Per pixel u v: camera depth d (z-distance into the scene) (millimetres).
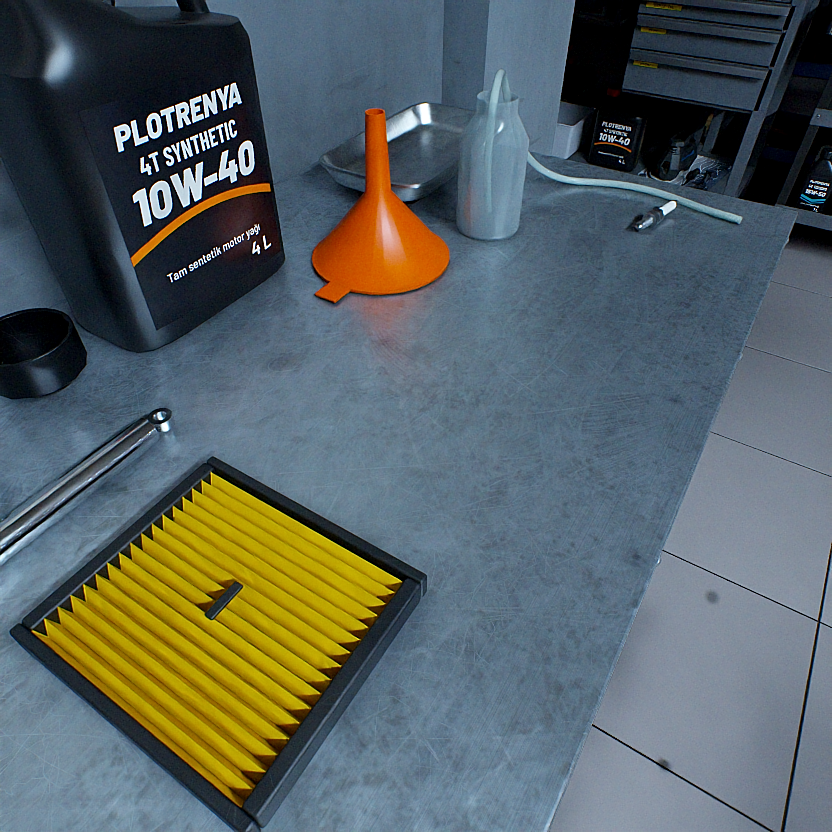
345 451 436
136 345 506
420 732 302
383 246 572
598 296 575
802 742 1130
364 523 391
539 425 454
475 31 919
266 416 461
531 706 311
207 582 347
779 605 1326
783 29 1860
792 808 1055
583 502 403
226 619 336
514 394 478
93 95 390
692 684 1206
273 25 670
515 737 300
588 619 344
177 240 484
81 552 377
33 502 378
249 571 349
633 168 2527
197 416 462
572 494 407
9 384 438
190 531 381
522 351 516
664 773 1095
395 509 399
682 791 1075
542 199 720
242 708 297
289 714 297
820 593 1346
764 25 1879
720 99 2053
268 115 712
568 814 1050
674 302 567
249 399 475
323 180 759
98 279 466
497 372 497
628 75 2158
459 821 275
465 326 542
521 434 447
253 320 549
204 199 491
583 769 1100
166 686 316
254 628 324
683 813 1051
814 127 2036
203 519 383
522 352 515
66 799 282
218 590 344
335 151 732
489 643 334
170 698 299
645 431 449
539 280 595
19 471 423
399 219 576
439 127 847
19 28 368
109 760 294
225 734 297
